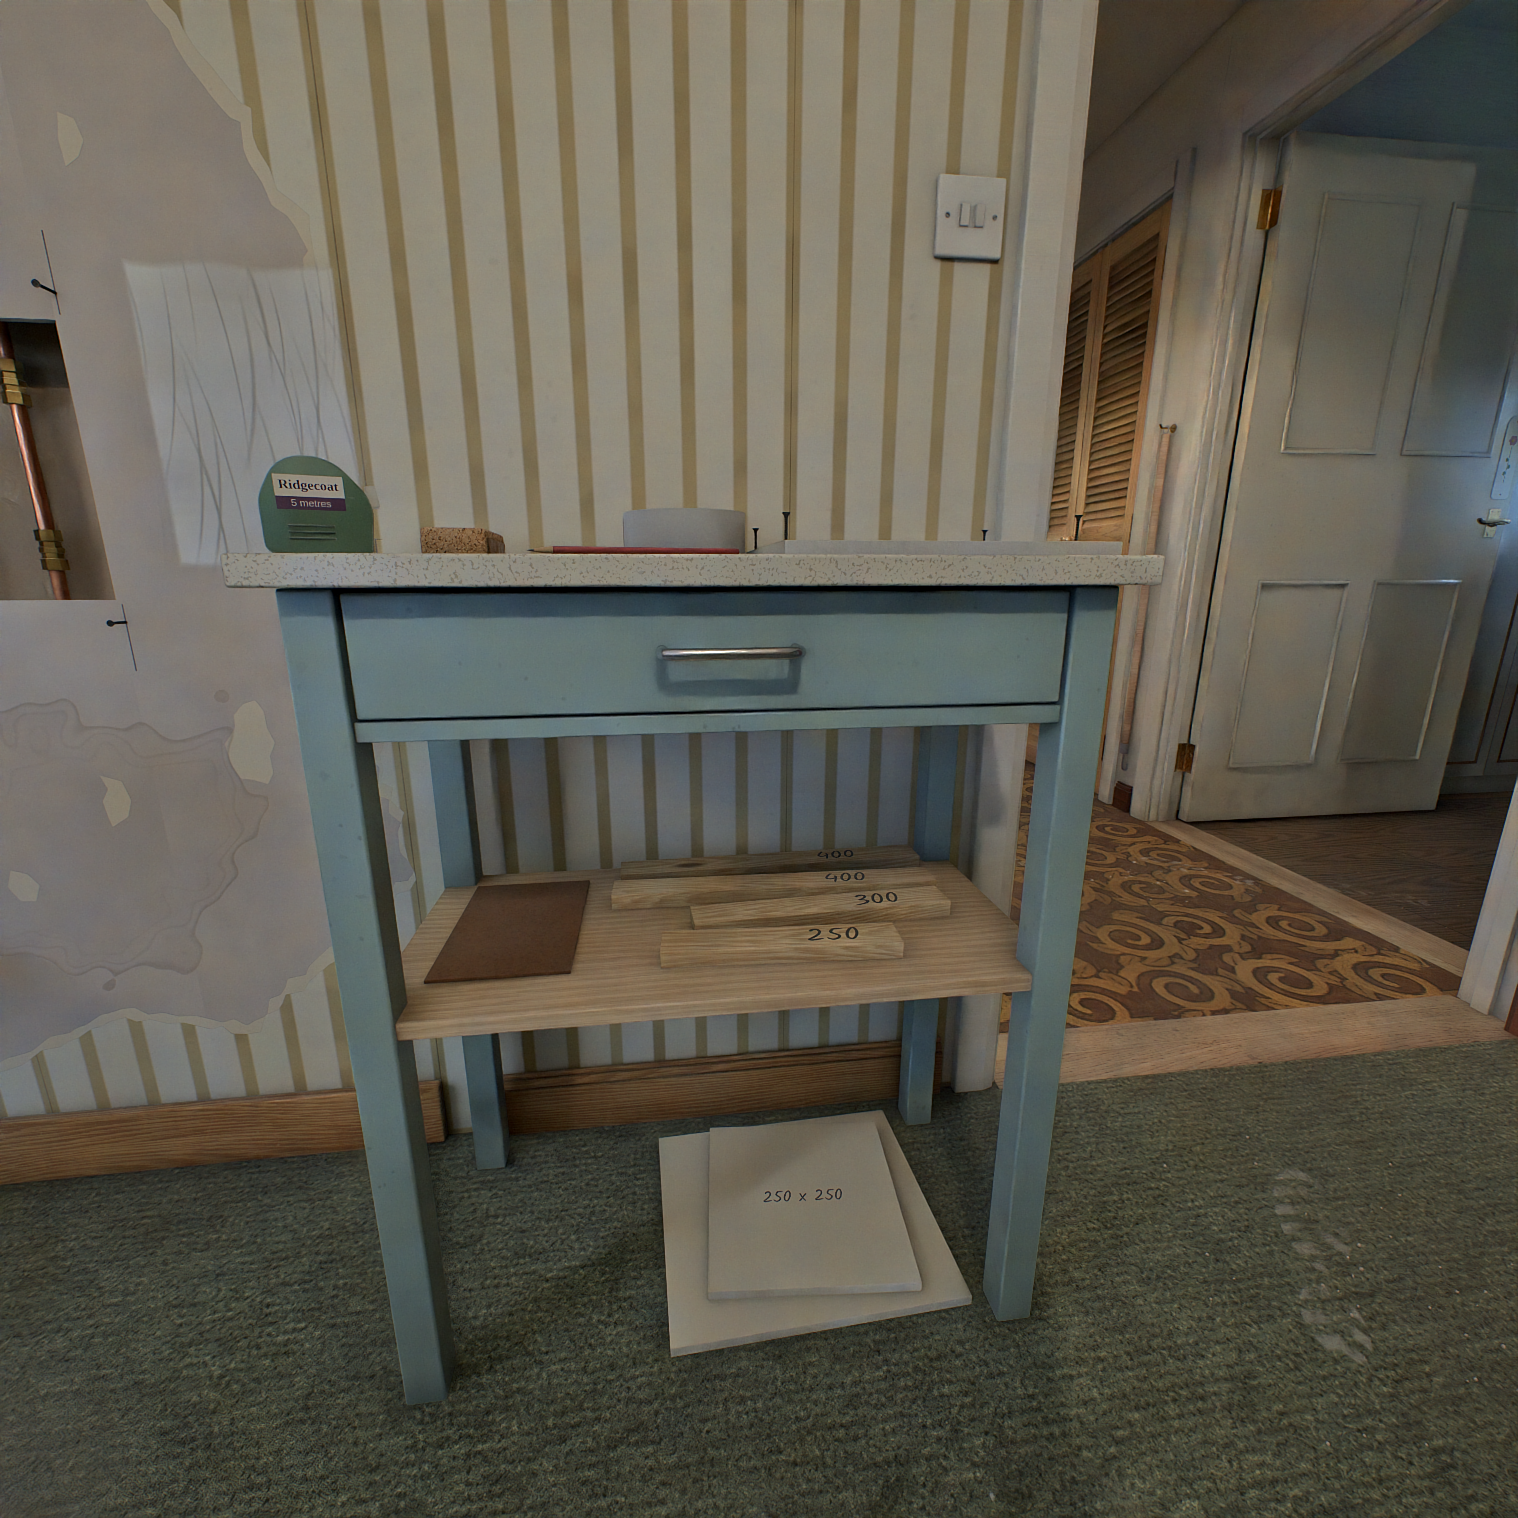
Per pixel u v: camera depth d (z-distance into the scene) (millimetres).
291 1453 677
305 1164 1013
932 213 851
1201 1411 709
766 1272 828
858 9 791
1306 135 1933
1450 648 2384
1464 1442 683
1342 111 2048
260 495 501
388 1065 621
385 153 767
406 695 550
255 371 799
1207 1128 1076
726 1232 879
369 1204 948
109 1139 984
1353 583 2279
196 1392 728
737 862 924
